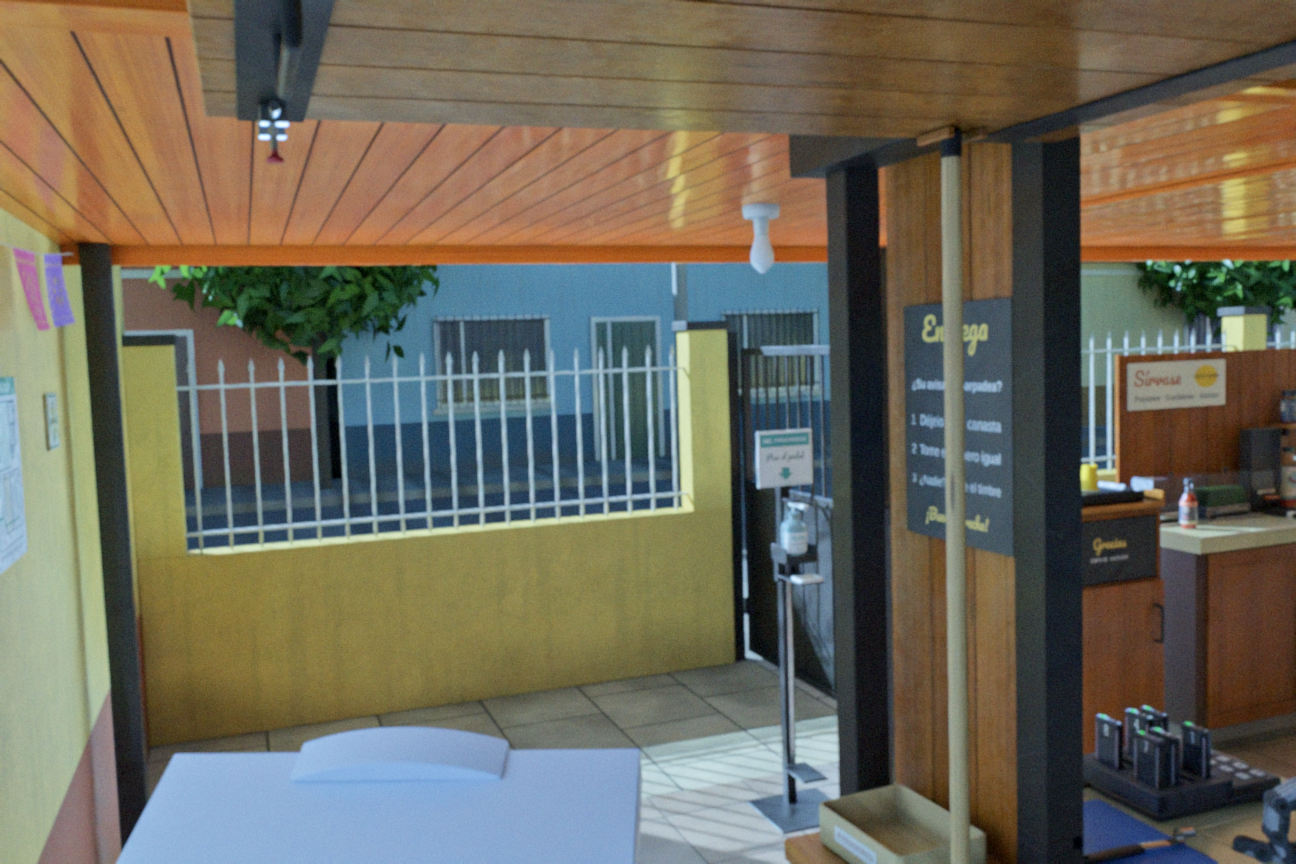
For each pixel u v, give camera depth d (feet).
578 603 18.220
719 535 19.049
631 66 2.922
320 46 2.567
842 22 2.595
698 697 17.491
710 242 12.566
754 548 19.126
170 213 8.639
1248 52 3.052
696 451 18.799
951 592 4.165
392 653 17.194
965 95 3.454
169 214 8.695
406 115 3.404
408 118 3.449
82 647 10.545
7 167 6.441
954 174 4.036
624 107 3.423
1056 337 4.483
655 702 17.316
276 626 16.563
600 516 18.589
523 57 2.787
